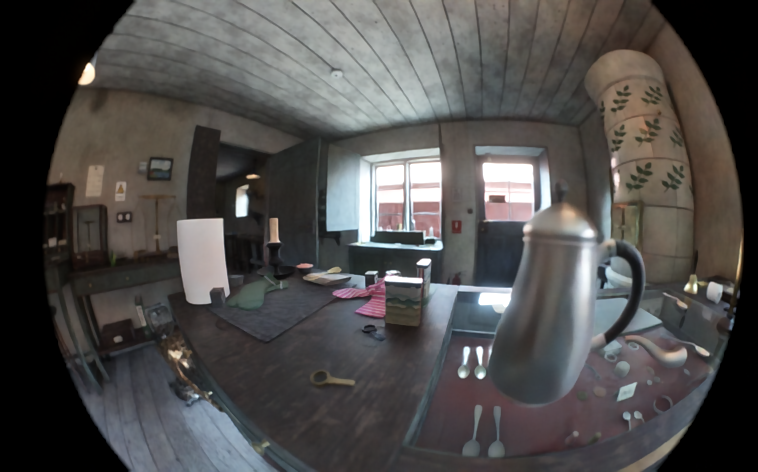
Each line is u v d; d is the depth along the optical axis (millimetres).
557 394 111
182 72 634
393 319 357
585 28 358
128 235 695
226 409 237
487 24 727
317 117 2197
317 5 600
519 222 2480
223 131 1568
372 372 223
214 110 1374
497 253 2637
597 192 1517
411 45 1065
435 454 102
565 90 1135
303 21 712
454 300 466
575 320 115
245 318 313
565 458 52
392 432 130
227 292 403
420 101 1926
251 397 143
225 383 147
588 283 116
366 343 291
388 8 697
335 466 87
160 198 948
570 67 814
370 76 1482
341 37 943
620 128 488
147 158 791
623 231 596
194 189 1012
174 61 465
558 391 111
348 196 2708
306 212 2039
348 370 224
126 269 536
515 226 2507
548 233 138
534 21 548
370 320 371
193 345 189
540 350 126
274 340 269
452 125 2362
